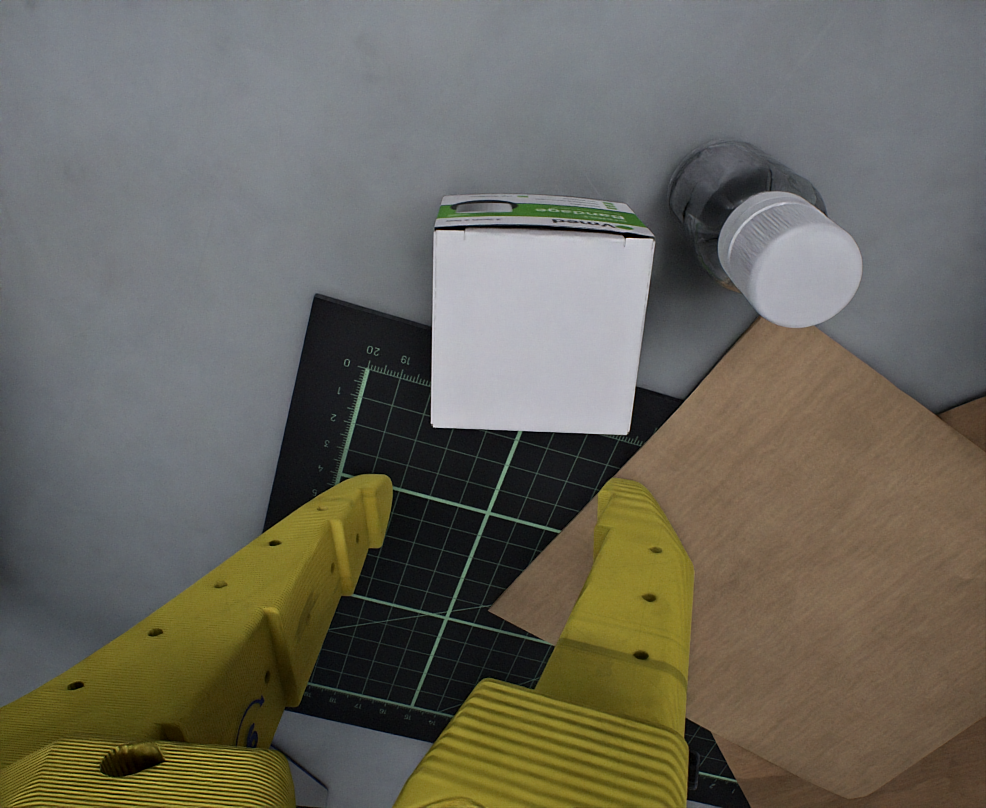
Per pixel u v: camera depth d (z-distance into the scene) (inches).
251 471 10.05
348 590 4.58
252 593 3.74
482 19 7.43
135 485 10.21
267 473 10.06
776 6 7.31
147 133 8.02
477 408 7.46
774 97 7.70
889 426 9.25
